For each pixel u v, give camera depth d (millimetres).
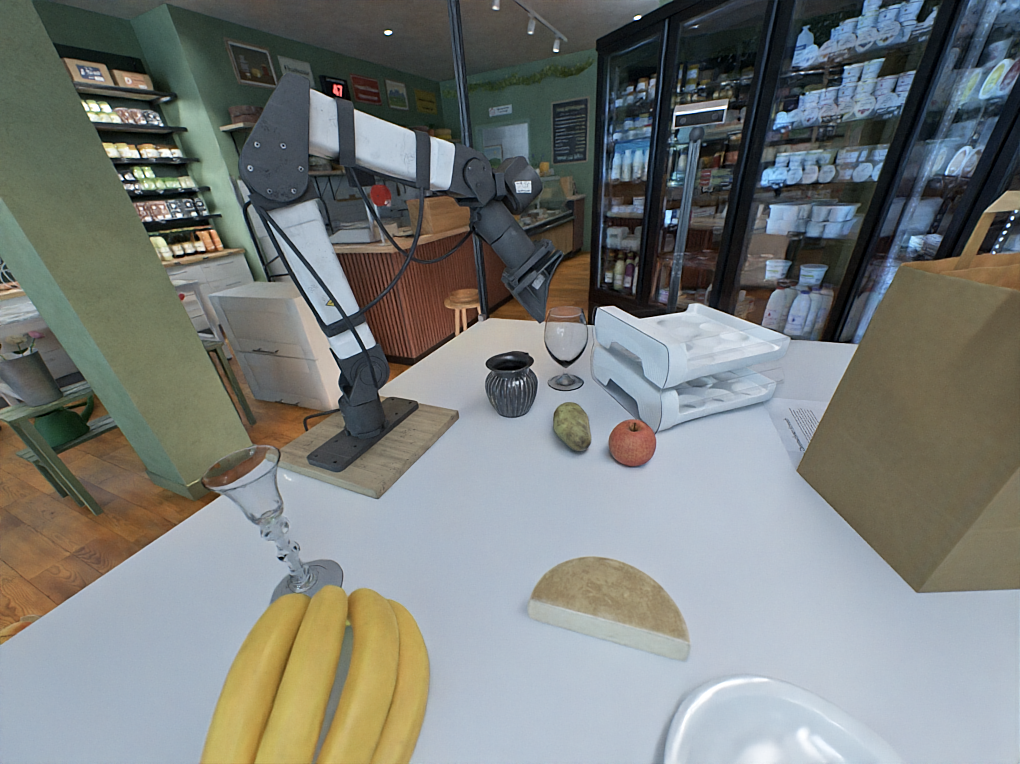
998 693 292
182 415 1807
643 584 362
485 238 622
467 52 5337
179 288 3153
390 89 5758
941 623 337
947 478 325
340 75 4988
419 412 688
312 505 529
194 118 3841
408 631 334
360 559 445
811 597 366
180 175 4102
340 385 617
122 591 433
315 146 438
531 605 357
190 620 396
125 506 1912
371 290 2887
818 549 410
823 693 301
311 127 427
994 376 293
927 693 295
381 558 444
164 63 3671
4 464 2335
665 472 530
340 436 622
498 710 308
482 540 455
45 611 1434
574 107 6093
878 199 1571
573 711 303
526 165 596
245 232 4322
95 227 1454
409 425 653
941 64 1290
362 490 531
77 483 1787
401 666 308
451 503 511
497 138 8192
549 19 4461
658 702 304
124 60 3602
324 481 566
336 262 502
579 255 6749
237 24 3869
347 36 4423
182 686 342
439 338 3308
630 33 2341
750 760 265
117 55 3555
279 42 4254
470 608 383
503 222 598
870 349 398
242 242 4421
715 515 459
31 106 1276
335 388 2548
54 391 1706
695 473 524
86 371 1688
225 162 3957
